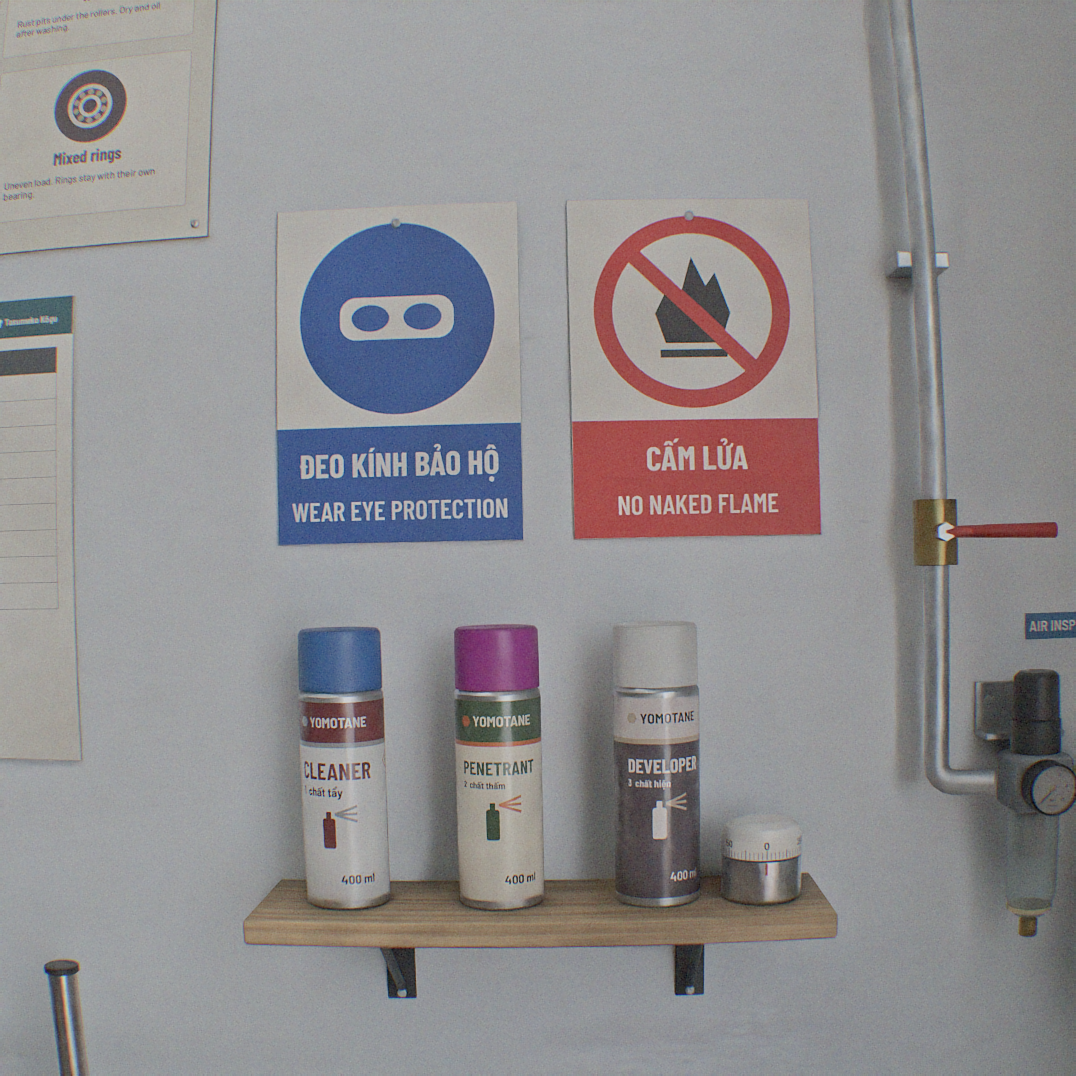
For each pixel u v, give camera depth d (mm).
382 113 1076
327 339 1075
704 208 1064
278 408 1077
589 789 1074
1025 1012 1063
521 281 1073
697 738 994
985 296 1060
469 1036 1079
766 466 1064
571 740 1074
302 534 1077
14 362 1083
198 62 1077
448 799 1078
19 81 1083
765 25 1065
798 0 1064
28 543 1084
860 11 1062
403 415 1073
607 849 1074
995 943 1064
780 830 974
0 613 1085
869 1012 1068
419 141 1075
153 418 1084
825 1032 1069
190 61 1077
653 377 1066
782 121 1065
